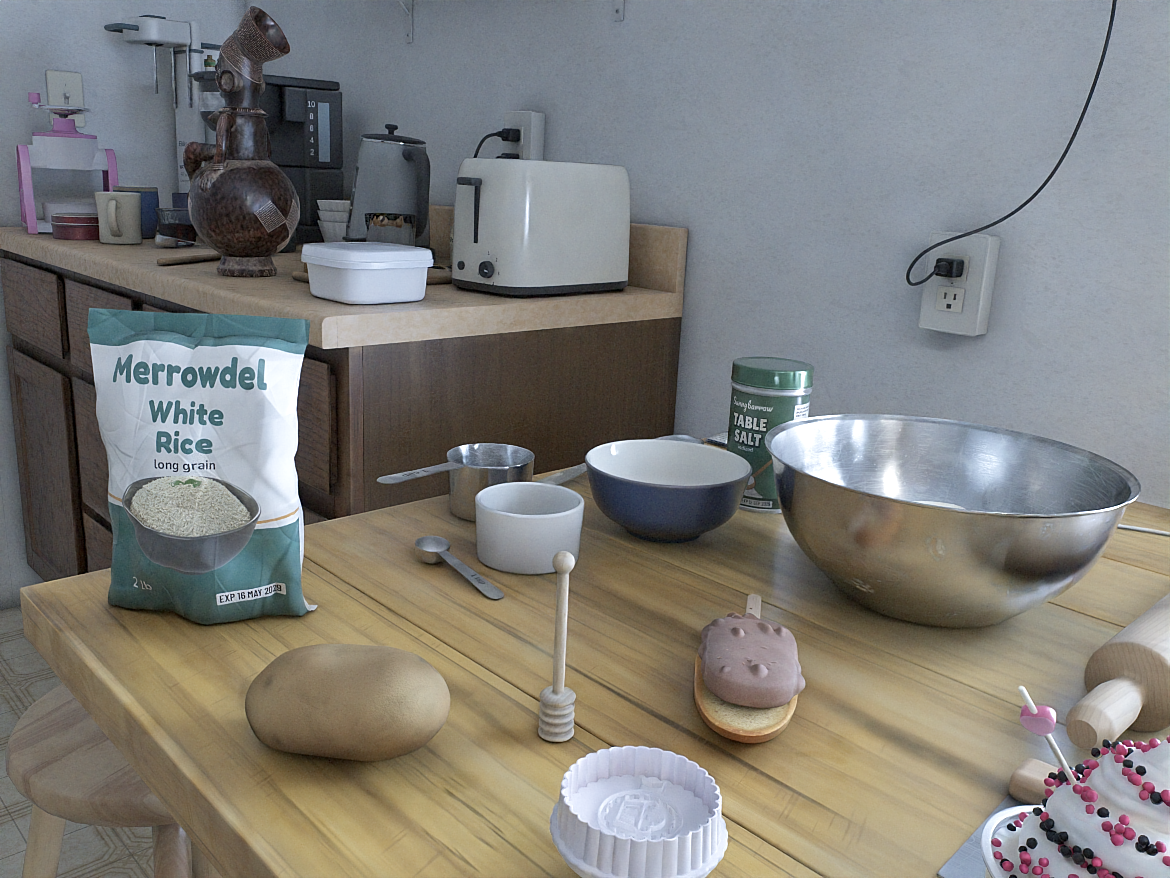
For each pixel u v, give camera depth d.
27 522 2.346
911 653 0.695
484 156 1.909
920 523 0.659
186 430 0.651
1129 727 0.606
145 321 0.667
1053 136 1.151
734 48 1.456
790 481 0.736
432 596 0.751
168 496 0.661
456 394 1.323
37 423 2.190
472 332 1.319
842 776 0.547
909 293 1.309
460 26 1.907
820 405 1.433
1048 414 1.199
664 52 1.553
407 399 1.272
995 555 0.656
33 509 2.316
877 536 0.679
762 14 1.414
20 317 2.148
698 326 1.579
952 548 0.659
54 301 1.967
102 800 0.910
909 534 0.666
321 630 0.688
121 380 0.654
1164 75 1.061
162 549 0.668
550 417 1.449
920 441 0.892
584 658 0.666
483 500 0.838
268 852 0.465
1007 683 0.659
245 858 0.475
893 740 0.583
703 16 1.489
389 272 1.282
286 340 0.663
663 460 0.966
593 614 0.733
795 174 1.410
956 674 0.668
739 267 1.504
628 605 0.751
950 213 1.253
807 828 0.501
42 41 2.233
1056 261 1.168
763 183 1.452
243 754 0.541
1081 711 0.552
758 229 1.470
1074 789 0.357
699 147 1.528
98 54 2.316
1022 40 1.162
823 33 1.348
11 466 2.377
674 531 0.850
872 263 1.342
